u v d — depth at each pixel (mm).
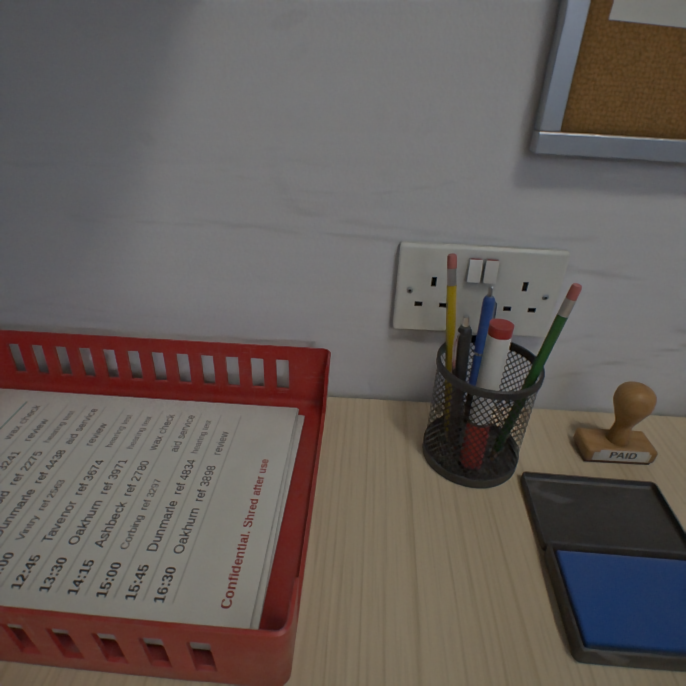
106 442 398
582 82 328
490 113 352
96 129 372
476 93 345
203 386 459
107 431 410
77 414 427
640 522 352
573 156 364
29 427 410
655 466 407
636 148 342
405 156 371
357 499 367
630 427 393
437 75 341
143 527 328
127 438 403
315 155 374
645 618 278
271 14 327
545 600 301
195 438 406
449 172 375
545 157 365
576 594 290
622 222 388
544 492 375
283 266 425
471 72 338
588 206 383
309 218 401
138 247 423
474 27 324
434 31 327
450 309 361
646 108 334
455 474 379
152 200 400
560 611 291
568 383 473
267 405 456
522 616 292
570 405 487
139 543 317
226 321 458
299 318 452
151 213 406
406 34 329
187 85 353
